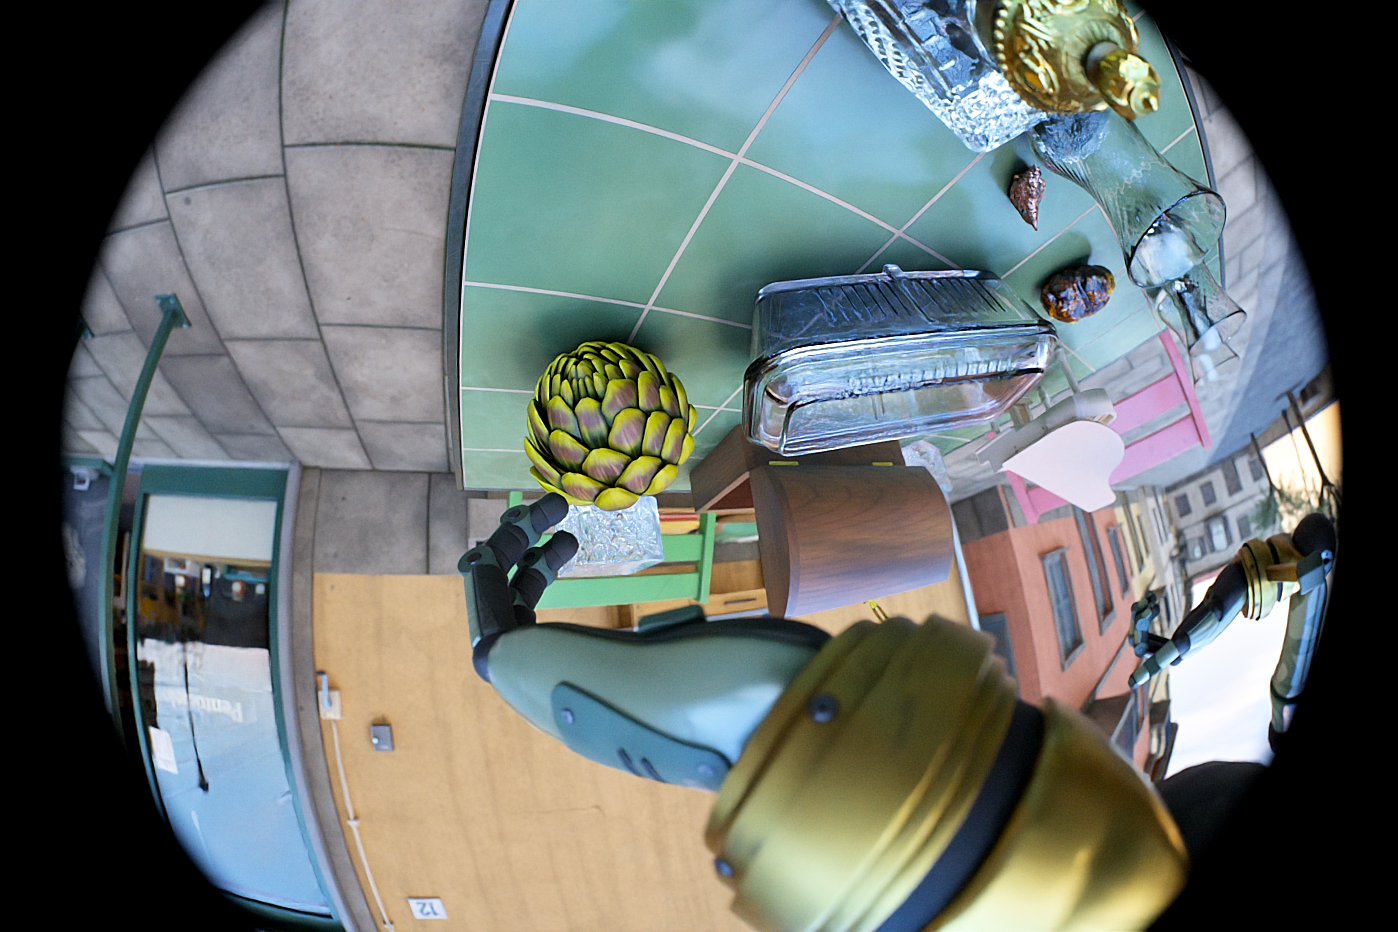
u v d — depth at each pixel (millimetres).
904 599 3237
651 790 1923
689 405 251
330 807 1157
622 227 178
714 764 66
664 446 228
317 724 1301
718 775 67
